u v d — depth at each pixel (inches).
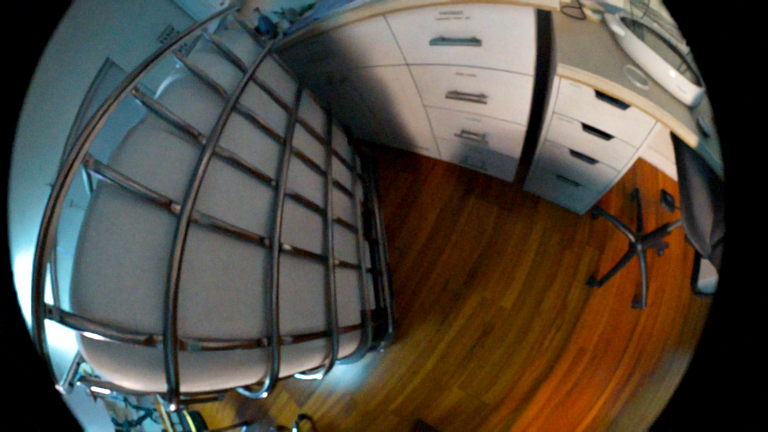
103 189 6.09
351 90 33.84
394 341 35.09
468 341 29.09
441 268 36.71
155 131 9.64
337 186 32.08
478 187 38.79
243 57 19.13
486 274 32.28
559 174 23.43
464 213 38.41
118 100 5.74
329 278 22.49
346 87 33.62
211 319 10.41
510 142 23.66
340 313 23.63
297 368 16.26
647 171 17.09
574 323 20.45
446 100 24.33
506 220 33.80
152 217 8.71
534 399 18.06
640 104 5.65
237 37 18.71
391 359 33.76
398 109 32.85
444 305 33.77
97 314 3.63
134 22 19.25
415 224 42.61
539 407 16.64
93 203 5.44
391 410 28.76
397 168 50.12
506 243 32.40
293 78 28.58
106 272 5.06
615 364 11.21
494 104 19.91
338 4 21.18
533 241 29.89
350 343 23.90
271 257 16.20
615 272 16.46
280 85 25.47
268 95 23.01
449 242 37.83
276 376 11.96
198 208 12.15
